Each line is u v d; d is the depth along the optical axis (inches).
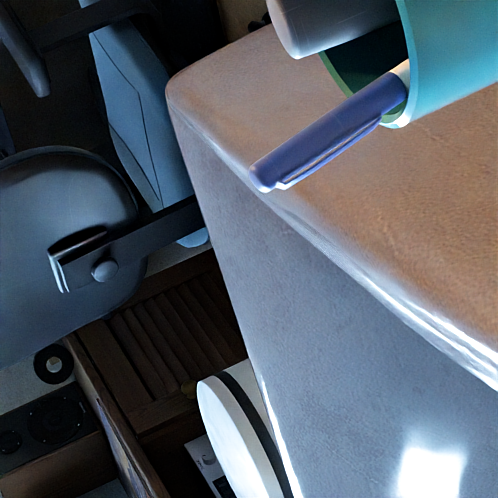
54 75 157.97
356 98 15.36
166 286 120.29
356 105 15.31
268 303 48.28
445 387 47.96
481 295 29.58
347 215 34.84
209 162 46.64
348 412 49.20
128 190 96.65
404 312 33.91
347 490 51.53
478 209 32.26
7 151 122.34
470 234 31.51
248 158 40.20
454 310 30.23
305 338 48.15
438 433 49.03
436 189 33.69
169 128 98.10
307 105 40.27
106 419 112.18
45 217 94.80
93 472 123.22
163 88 96.72
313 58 43.01
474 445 49.48
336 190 35.75
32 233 94.96
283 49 44.58
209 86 44.31
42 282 98.01
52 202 94.41
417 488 50.64
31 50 92.81
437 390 48.01
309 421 50.42
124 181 96.14
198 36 139.32
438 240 31.86
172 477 112.83
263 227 46.60
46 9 152.73
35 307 99.27
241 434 89.22
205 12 135.67
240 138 40.77
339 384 48.60
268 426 89.52
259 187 15.09
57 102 160.20
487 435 49.33
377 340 47.18
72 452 119.91
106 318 111.16
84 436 119.73
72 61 157.99
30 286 97.56
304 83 41.63
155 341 116.31
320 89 40.87
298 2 16.06
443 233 32.00
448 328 30.95
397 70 15.54
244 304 49.27
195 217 99.57
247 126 40.82
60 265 96.00
